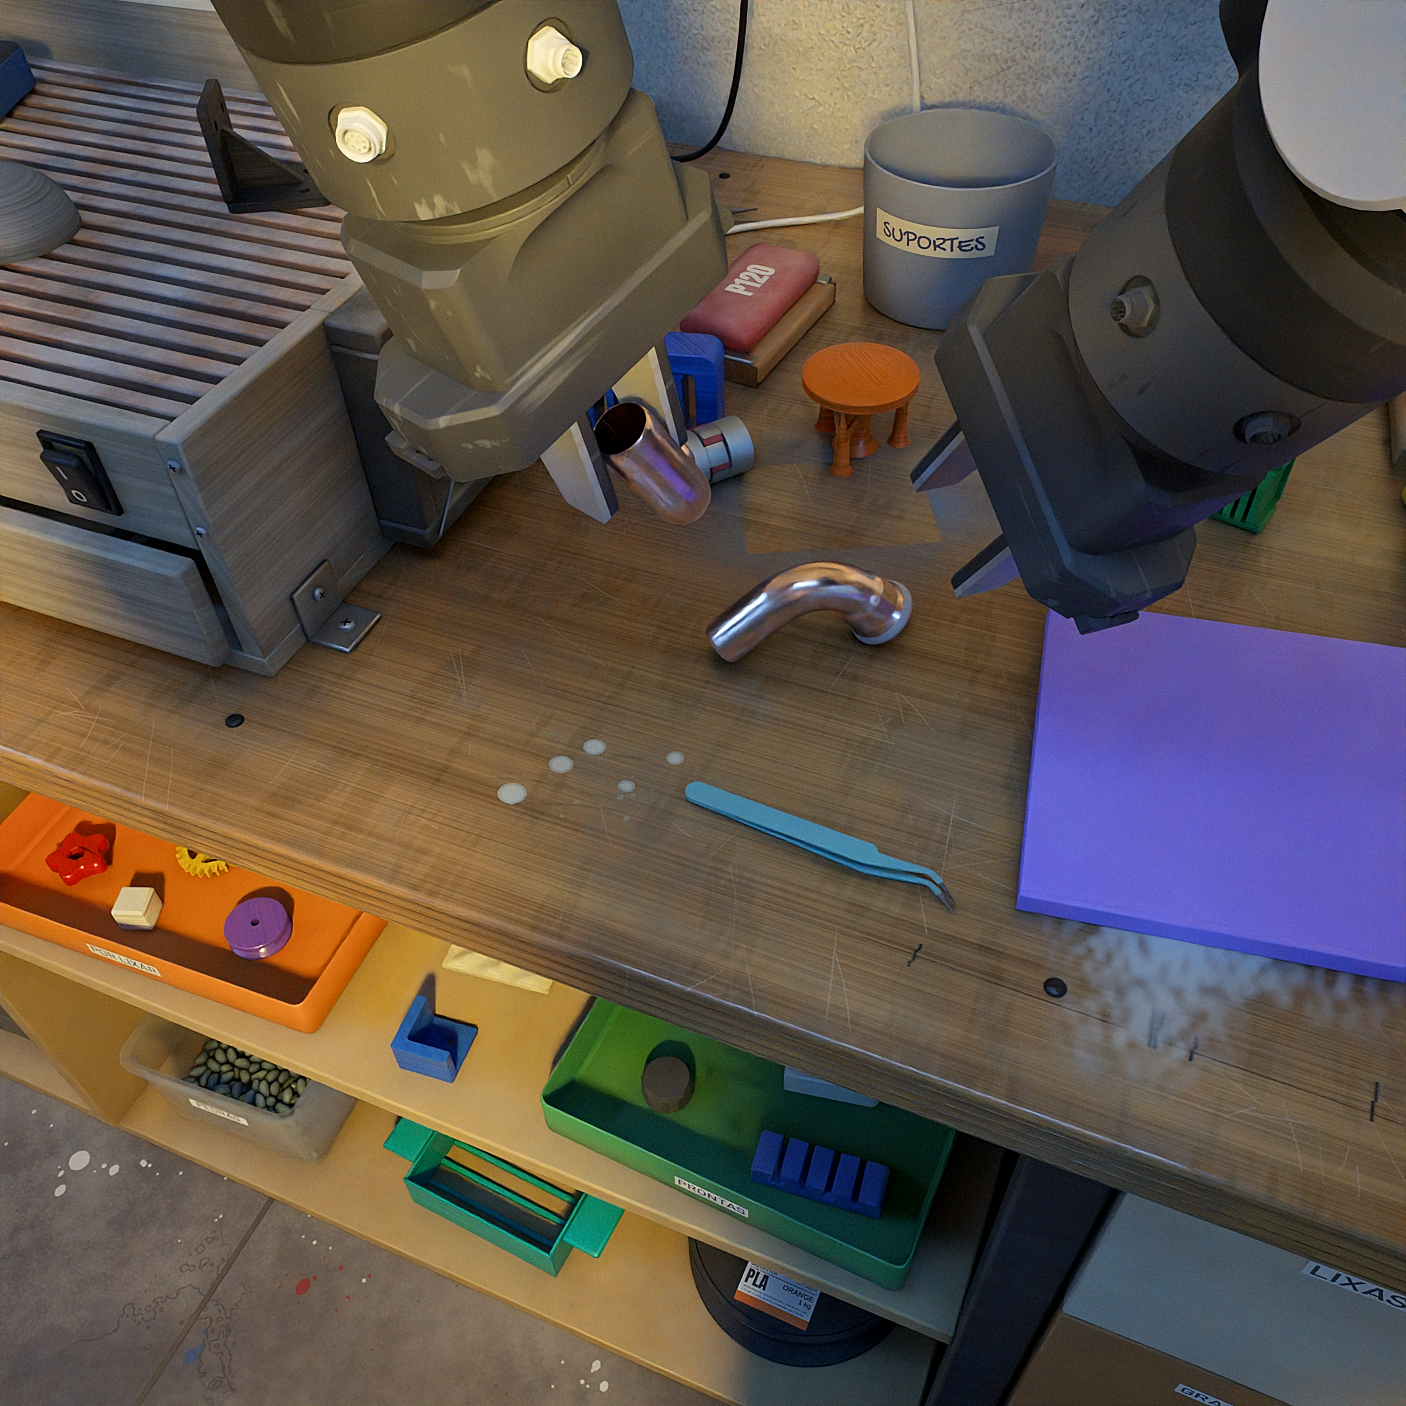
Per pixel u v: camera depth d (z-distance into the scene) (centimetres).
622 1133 80.6
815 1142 79.8
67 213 60.0
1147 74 82.0
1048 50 83.3
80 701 57.2
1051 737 52.2
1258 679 54.1
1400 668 54.2
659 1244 112.4
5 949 93.4
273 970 89.7
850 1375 104.6
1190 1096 42.6
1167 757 51.3
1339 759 50.9
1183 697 53.5
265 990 88.7
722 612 56.5
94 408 50.0
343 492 58.8
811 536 63.3
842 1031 44.6
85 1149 137.1
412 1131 115.1
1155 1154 41.3
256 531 53.8
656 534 63.9
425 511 60.5
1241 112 29.5
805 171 91.3
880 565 61.6
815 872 49.3
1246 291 29.9
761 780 52.6
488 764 53.7
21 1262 129.1
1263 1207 40.4
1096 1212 52.7
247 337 53.8
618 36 30.5
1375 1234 39.4
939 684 56.0
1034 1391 68.8
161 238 60.3
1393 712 52.5
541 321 34.5
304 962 90.1
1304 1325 51.2
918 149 77.5
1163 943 46.6
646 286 36.5
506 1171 117.2
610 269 35.5
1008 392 40.7
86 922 93.1
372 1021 87.0
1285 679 54.0
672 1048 84.5
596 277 35.2
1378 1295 47.2
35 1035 108.3
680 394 66.2
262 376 51.5
